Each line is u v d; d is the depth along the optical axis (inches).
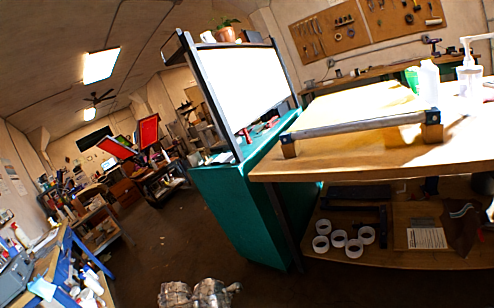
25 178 68.69
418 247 22.83
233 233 43.53
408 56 65.29
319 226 42.05
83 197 105.17
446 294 15.77
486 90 13.10
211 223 75.95
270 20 96.81
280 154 30.66
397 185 40.03
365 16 67.77
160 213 104.28
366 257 28.43
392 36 64.93
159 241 76.11
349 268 34.19
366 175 17.24
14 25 26.80
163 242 74.35
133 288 51.04
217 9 105.07
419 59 59.40
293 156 27.48
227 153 36.52
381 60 75.77
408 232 26.82
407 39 61.21
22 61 44.31
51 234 33.43
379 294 24.91
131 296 47.36
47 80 72.83
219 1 93.51
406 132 18.91
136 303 44.03
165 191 115.45
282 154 30.31
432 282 19.68
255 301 36.46
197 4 92.93
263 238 36.42
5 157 51.01
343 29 78.54
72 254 75.98
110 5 55.87
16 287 11.58
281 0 88.00
